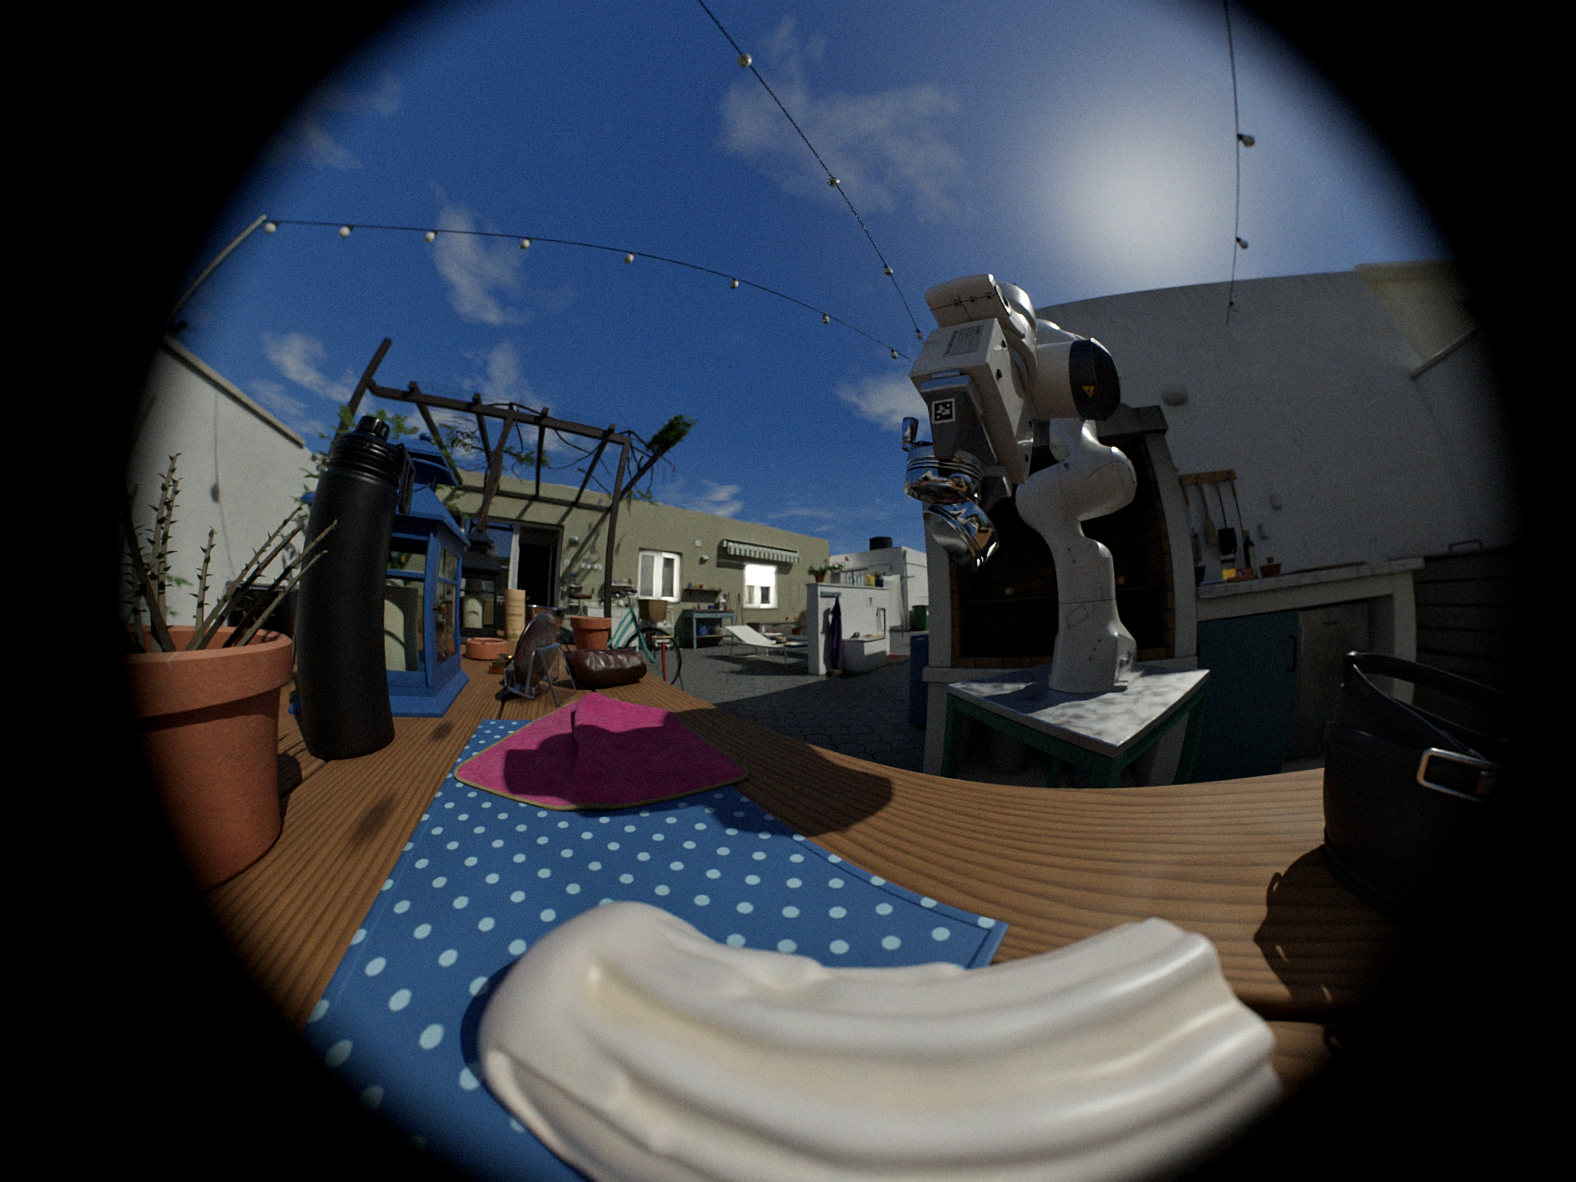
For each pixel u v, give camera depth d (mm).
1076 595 387
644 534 6241
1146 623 722
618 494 3107
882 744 1801
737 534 8242
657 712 294
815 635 4183
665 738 242
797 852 114
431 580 143
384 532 74
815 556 10548
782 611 9228
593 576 5264
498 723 166
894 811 151
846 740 1904
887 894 81
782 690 3289
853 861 107
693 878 85
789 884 89
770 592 9185
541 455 3056
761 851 112
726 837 121
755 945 53
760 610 8614
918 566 12192
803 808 159
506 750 131
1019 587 1560
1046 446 968
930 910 67
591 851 80
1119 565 1172
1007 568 1615
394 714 80
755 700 2861
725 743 258
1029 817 113
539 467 3334
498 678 288
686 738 251
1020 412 198
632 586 5873
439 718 121
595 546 5334
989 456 212
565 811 101
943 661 1211
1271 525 490
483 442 2229
